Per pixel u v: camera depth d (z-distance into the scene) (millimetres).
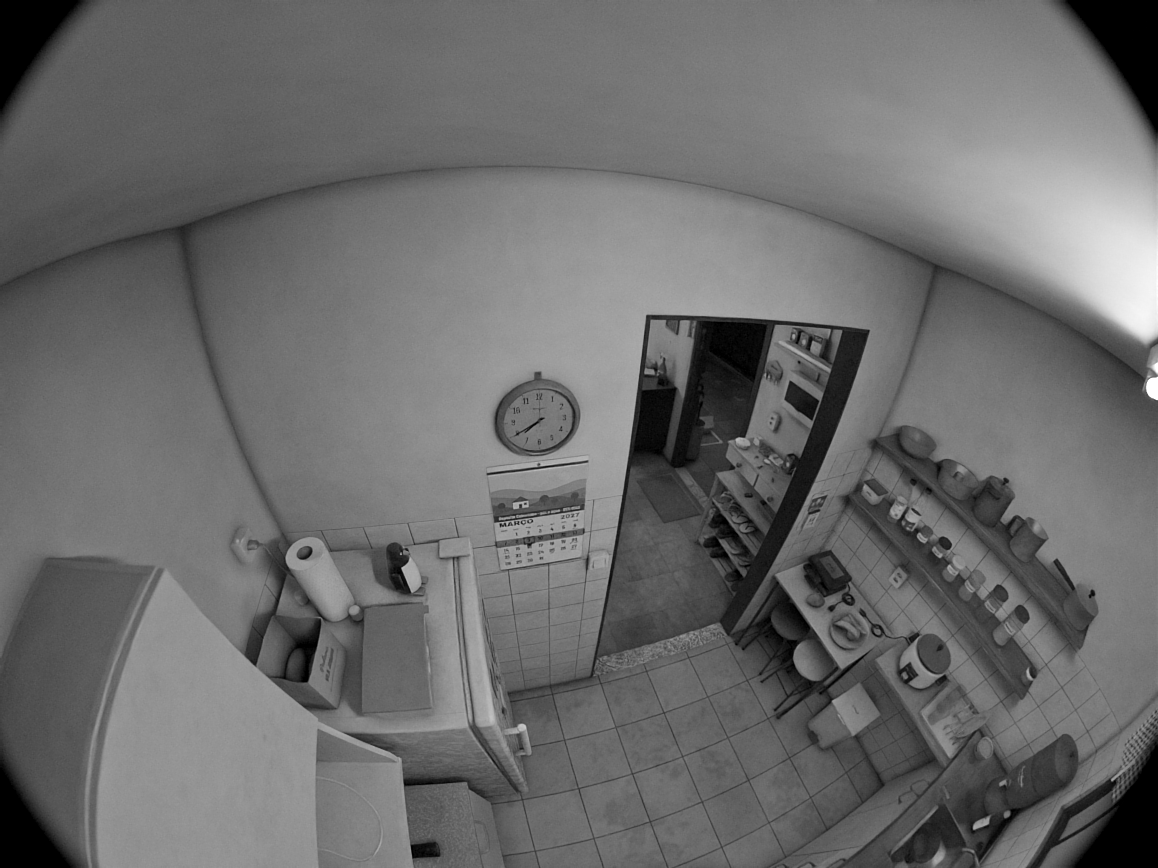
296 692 581
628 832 1292
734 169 489
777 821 1229
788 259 968
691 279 941
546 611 1565
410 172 648
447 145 418
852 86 115
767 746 1635
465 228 748
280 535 1009
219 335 681
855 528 1780
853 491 1792
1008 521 894
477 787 1134
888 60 76
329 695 623
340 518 1056
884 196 348
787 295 1034
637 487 3670
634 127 324
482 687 750
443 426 991
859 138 188
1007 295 810
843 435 1486
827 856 739
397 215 691
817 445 1548
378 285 760
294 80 123
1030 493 796
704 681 2054
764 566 1964
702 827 1279
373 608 809
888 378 1384
